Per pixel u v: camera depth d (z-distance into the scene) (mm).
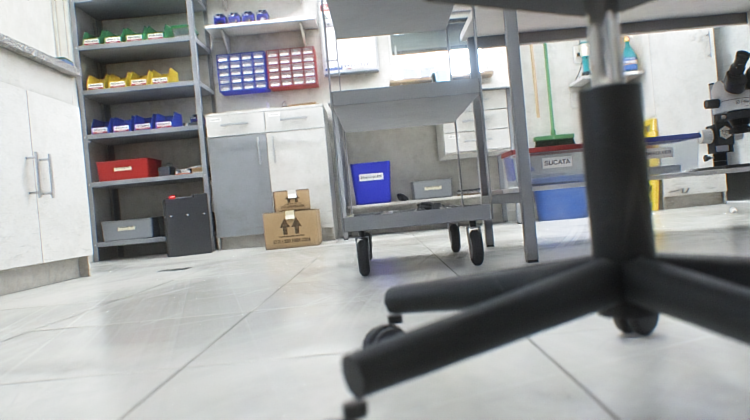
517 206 3888
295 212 3547
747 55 2076
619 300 522
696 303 439
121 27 4389
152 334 1117
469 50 2345
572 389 596
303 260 2532
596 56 541
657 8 2187
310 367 775
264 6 4388
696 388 567
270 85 4287
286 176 3996
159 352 951
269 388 697
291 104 4068
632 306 526
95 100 4196
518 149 1689
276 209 3624
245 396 675
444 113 2051
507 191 2100
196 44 4102
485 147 1715
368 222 1710
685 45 3991
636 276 506
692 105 3994
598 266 523
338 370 748
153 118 4065
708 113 3994
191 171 4110
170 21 4388
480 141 2348
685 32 3990
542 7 605
